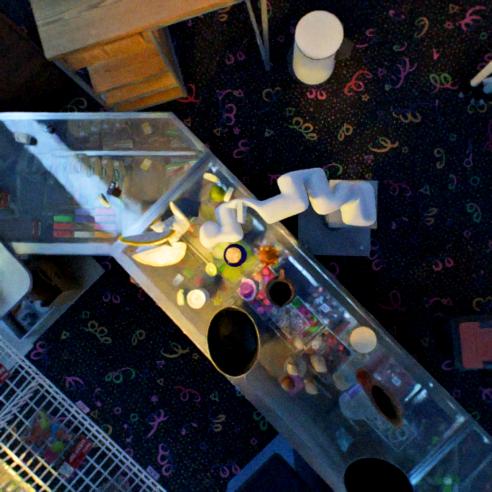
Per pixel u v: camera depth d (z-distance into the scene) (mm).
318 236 3175
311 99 3219
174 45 3294
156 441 3216
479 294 3106
